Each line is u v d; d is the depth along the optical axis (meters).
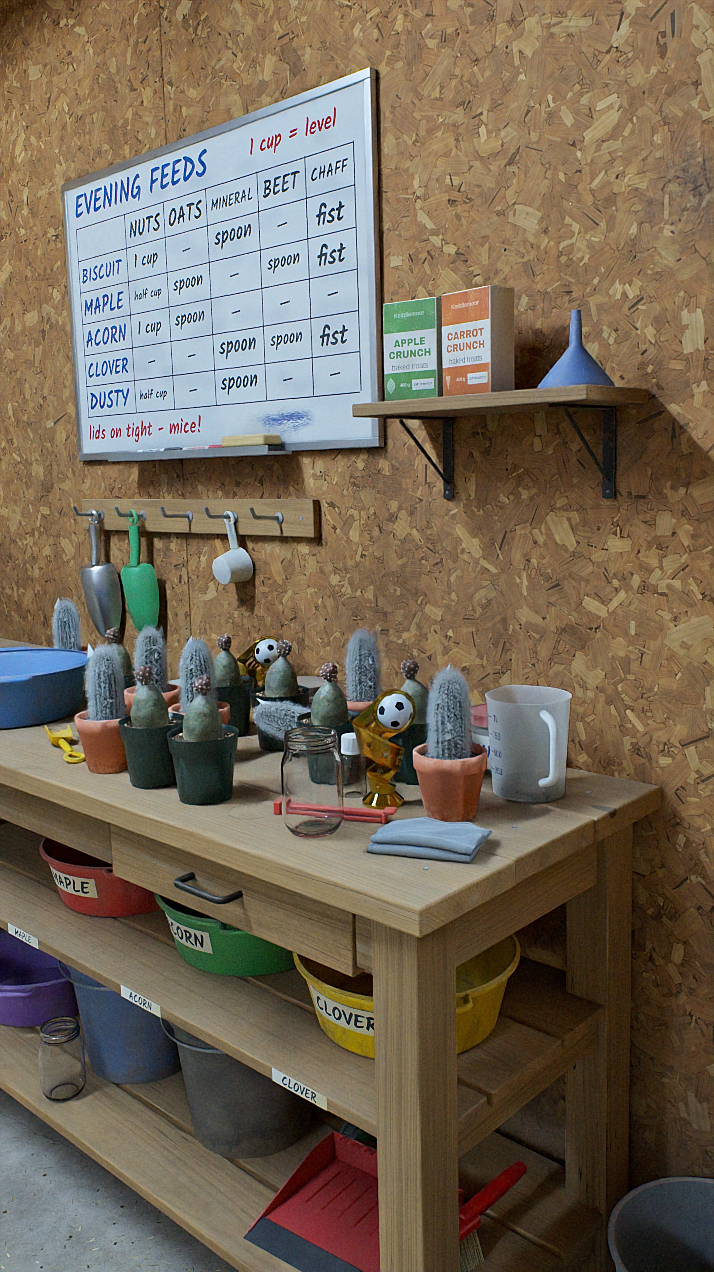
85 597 2.350
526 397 1.371
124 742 1.537
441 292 1.647
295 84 1.803
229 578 2.005
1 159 2.473
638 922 1.545
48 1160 1.931
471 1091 1.289
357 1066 1.350
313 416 1.855
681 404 1.400
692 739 1.449
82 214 2.256
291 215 1.830
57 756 1.727
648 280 1.409
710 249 1.347
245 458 2.013
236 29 1.884
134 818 1.440
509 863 1.212
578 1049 1.465
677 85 1.349
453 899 1.133
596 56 1.420
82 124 2.237
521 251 1.538
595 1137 1.524
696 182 1.348
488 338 1.453
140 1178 1.637
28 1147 1.970
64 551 2.499
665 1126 1.557
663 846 1.501
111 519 2.316
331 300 1.791
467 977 1.555
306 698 1.726
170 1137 1.736
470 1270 1.431
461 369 1.497
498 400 1.402
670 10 1.343
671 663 1.457
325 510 1.883
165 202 2.061
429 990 1.165
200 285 2.020
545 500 1.564
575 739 1.580
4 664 2.161
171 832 1.383
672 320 1.393
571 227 1.478
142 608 2.213
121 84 2.129
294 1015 1.480
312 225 1.799
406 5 1.624
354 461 1.819
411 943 1.147
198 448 2.039
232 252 1.946
